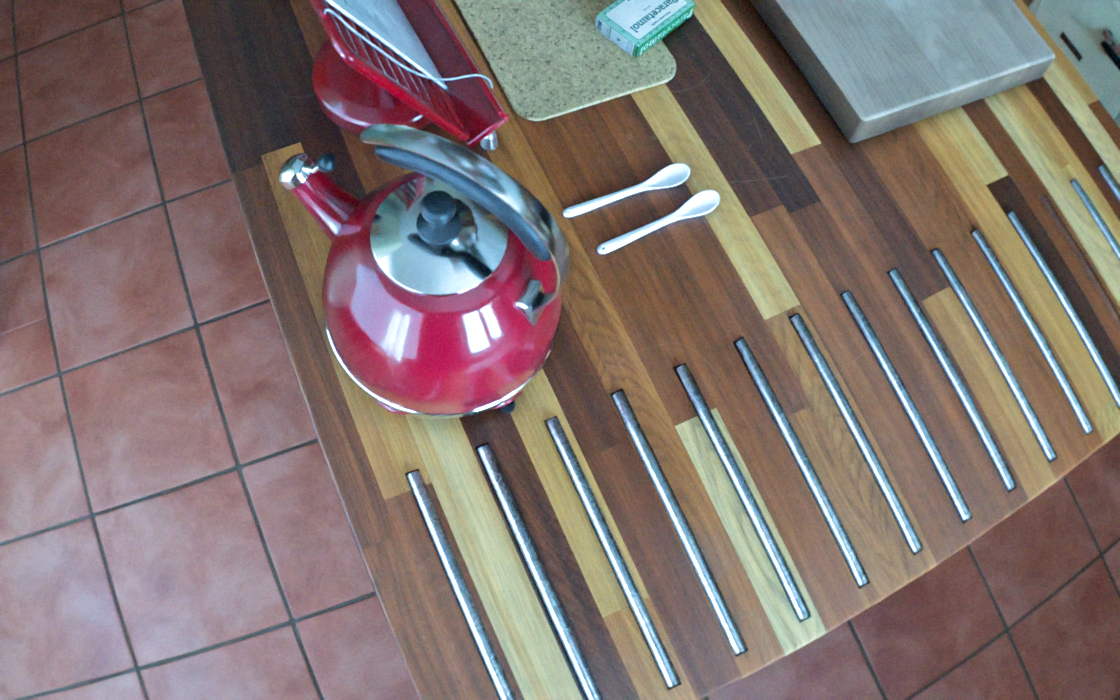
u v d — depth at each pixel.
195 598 1.528
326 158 0.673
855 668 1.466
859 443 0.756
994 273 0.843
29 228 1.897
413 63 0.786
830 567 0.704
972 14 0.963
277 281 0.830
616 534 0.722
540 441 0.761
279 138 0.907
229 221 1.911
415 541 0.718
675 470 0.749
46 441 1.662
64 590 1.519
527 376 0.741
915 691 1.436
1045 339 0.801
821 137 0.920
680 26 0.989
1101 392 0.776
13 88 2.094
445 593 0.697
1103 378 0.785
